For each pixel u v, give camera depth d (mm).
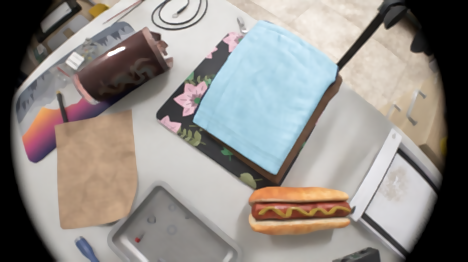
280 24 1362
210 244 270
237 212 288
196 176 303
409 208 289
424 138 386
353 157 318
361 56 1298
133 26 396
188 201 292
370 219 283
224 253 267
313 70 348
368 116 342
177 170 306
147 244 267
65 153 307
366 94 1202
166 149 316
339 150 321
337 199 256
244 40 376
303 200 251
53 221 272
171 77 358
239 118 316
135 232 272
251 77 340
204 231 276
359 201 278
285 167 297
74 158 305
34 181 291
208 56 368
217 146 315
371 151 322
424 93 533
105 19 404
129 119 328
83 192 289
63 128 312
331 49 1306
